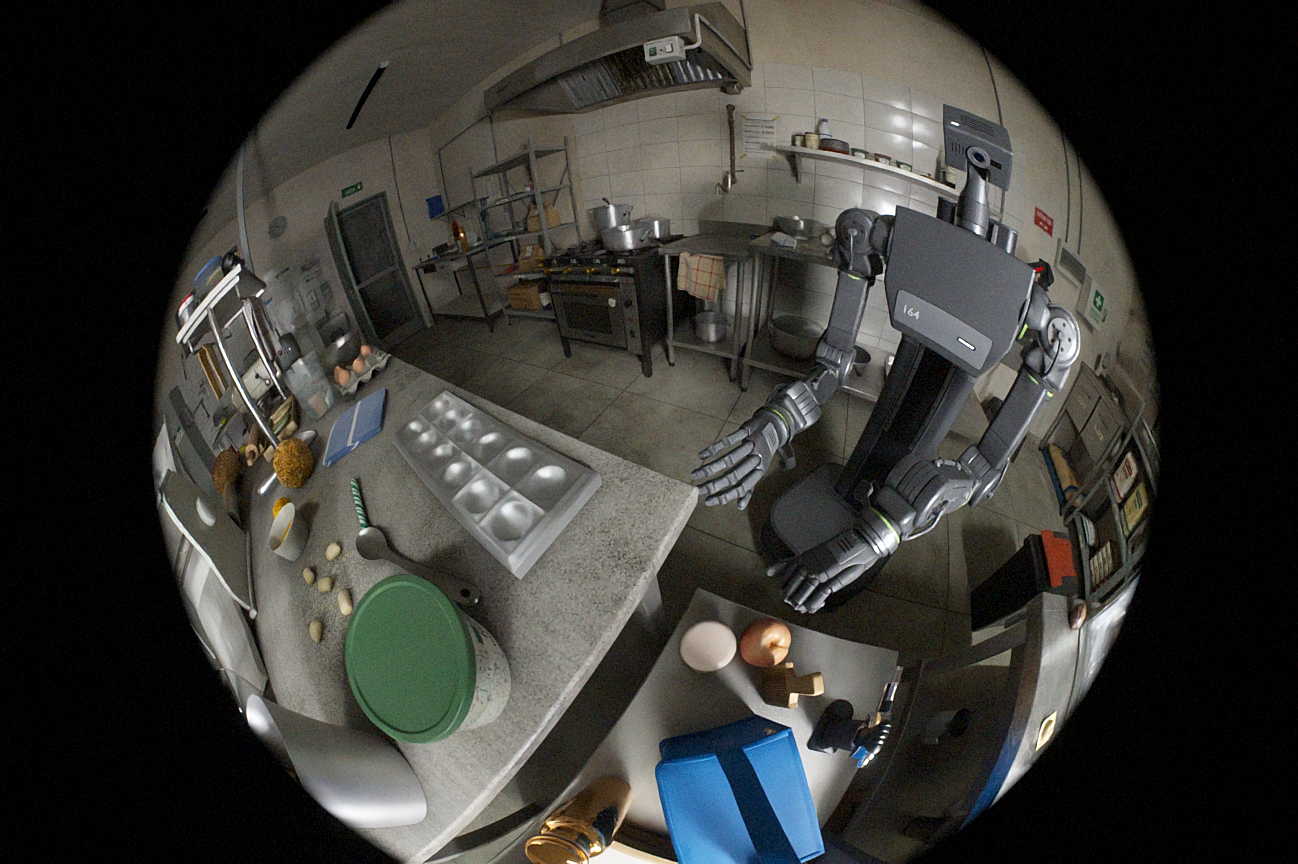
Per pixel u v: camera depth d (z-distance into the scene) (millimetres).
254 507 251
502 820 202
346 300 2203
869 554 273
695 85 1072
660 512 275
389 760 67
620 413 1768
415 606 138
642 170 1742
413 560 236
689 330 2040
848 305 525
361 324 2460
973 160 148
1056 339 159
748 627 388
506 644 188
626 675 666
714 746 208
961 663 242
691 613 461
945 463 304
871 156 1005
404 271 2803
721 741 231
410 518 273
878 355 1685
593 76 1113
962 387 469
